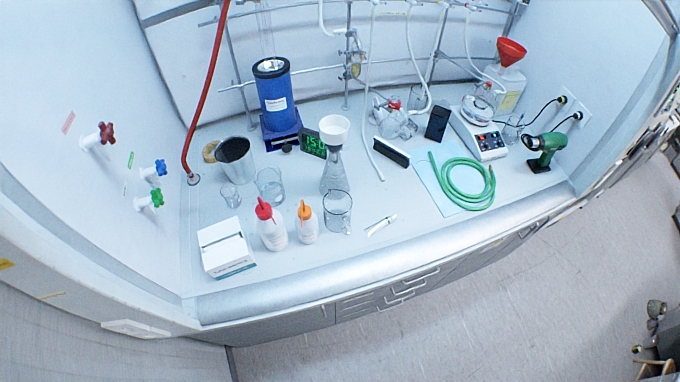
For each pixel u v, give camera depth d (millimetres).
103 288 298
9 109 163
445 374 1282
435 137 967
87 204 356
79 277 250
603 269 1547
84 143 355
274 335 1150
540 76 900
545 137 765
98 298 302
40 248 188
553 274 1576
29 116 209
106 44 428
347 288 674
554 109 889
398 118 1059
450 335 1412
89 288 269
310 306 666
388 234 777
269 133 915
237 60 829
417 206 829
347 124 667
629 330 1198
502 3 837
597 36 540
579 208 1896
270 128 908
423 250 720
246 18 712
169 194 761
